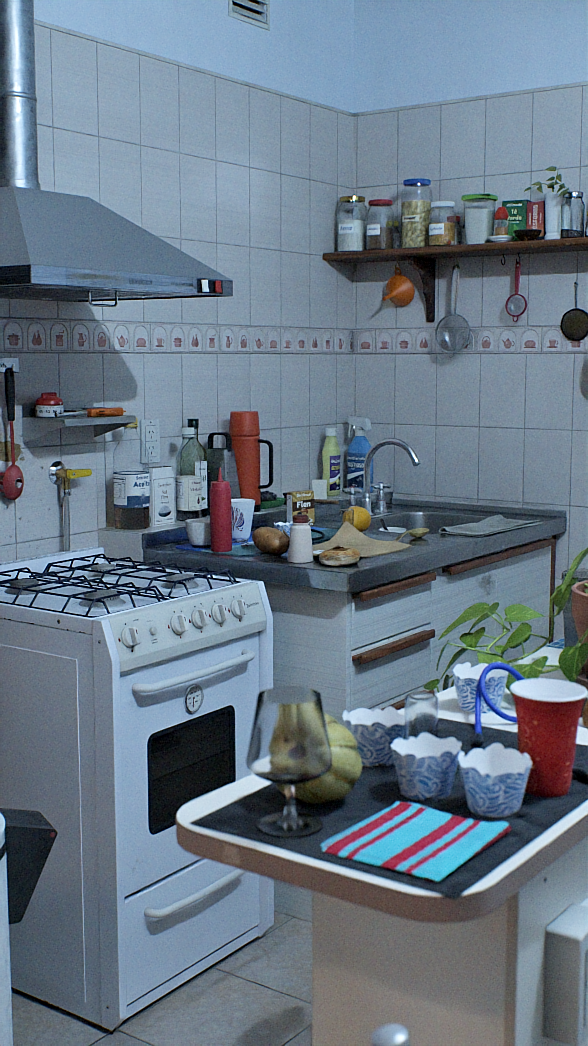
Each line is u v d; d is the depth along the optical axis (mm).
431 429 3927
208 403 3484
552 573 3708
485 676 1556
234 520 3224
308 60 3748
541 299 3662
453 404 3871
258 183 3592
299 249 3783
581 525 3667
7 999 1992
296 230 3762
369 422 3961
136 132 3165
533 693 1324
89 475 3044
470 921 1198
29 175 2670
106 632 2343
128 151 3147
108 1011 2448
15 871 2004
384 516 3721
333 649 2820
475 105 3717
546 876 1215
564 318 3601
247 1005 2568
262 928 2839
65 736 2432
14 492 2870
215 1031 2469
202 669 2528
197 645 2542
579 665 1621
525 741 1280
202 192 3393
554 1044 1266
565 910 1260
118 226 2671
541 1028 1235
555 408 3674
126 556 3112
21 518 2948
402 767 1273
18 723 2509
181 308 3361
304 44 3725
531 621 3613
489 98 3690
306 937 2870
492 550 3290
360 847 1140
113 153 3104
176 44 3264
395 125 3883
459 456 3879
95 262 2439
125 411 3043
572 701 1256
